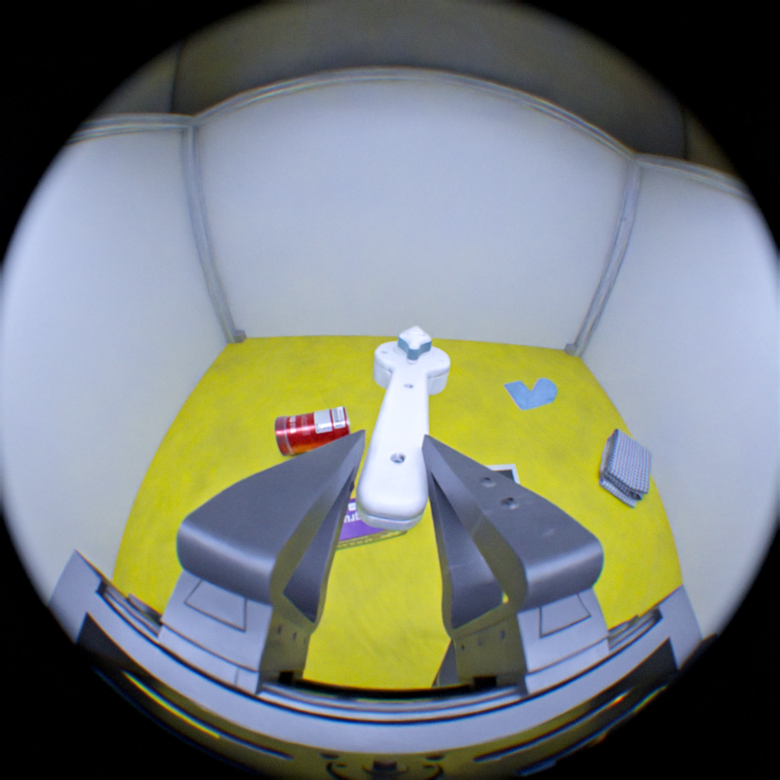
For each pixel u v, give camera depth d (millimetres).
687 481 279
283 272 669
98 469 243
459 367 728
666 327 384
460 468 67
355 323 807
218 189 443
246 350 772
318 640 236
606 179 364
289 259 641
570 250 572
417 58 226
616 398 618
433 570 337
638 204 350
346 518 334
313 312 775
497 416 590
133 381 377
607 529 345
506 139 369
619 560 284
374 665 210
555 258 602
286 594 50
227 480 431
